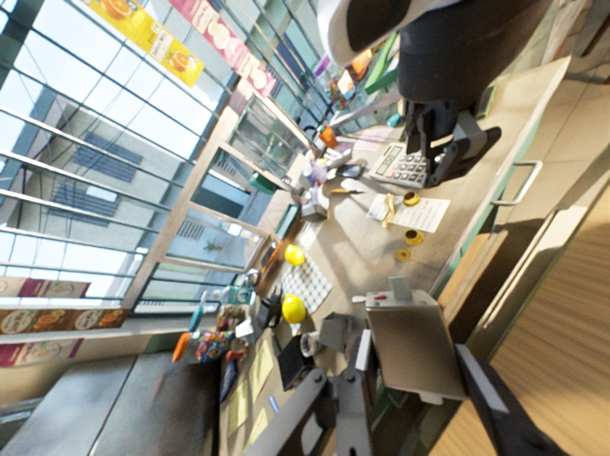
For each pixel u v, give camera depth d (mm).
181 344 528
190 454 412
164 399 477
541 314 208
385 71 471
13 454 311
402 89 116
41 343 363
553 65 226
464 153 109
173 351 601
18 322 332
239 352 505
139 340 539
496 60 83
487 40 75
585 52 792
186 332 625
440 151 144
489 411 55
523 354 206
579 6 534
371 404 77
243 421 401
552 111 810
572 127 738
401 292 100
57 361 441
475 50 79
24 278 319
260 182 2788
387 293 114
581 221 217
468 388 73
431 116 128
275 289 509
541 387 188
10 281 310
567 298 199
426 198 284
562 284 205
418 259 254
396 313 90
